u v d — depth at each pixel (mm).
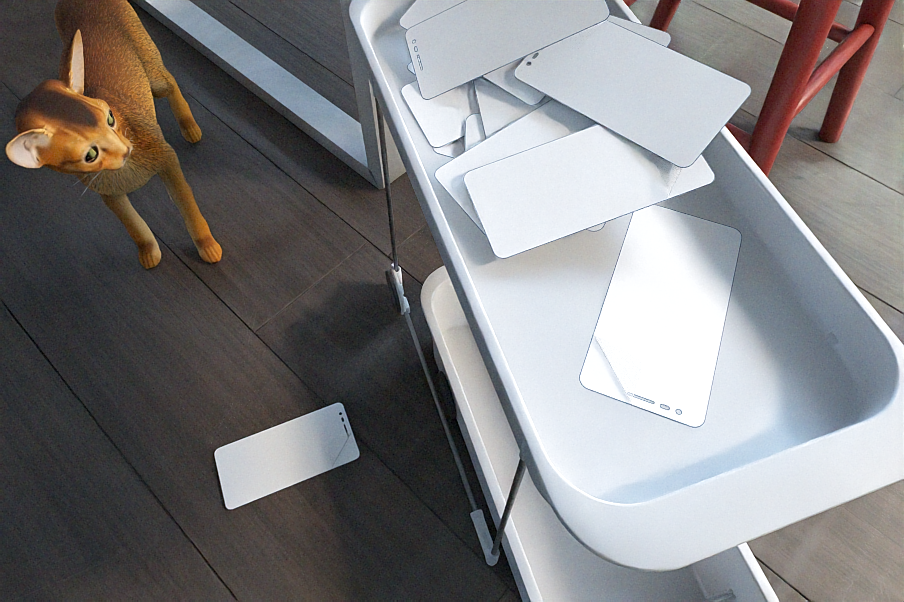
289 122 910
